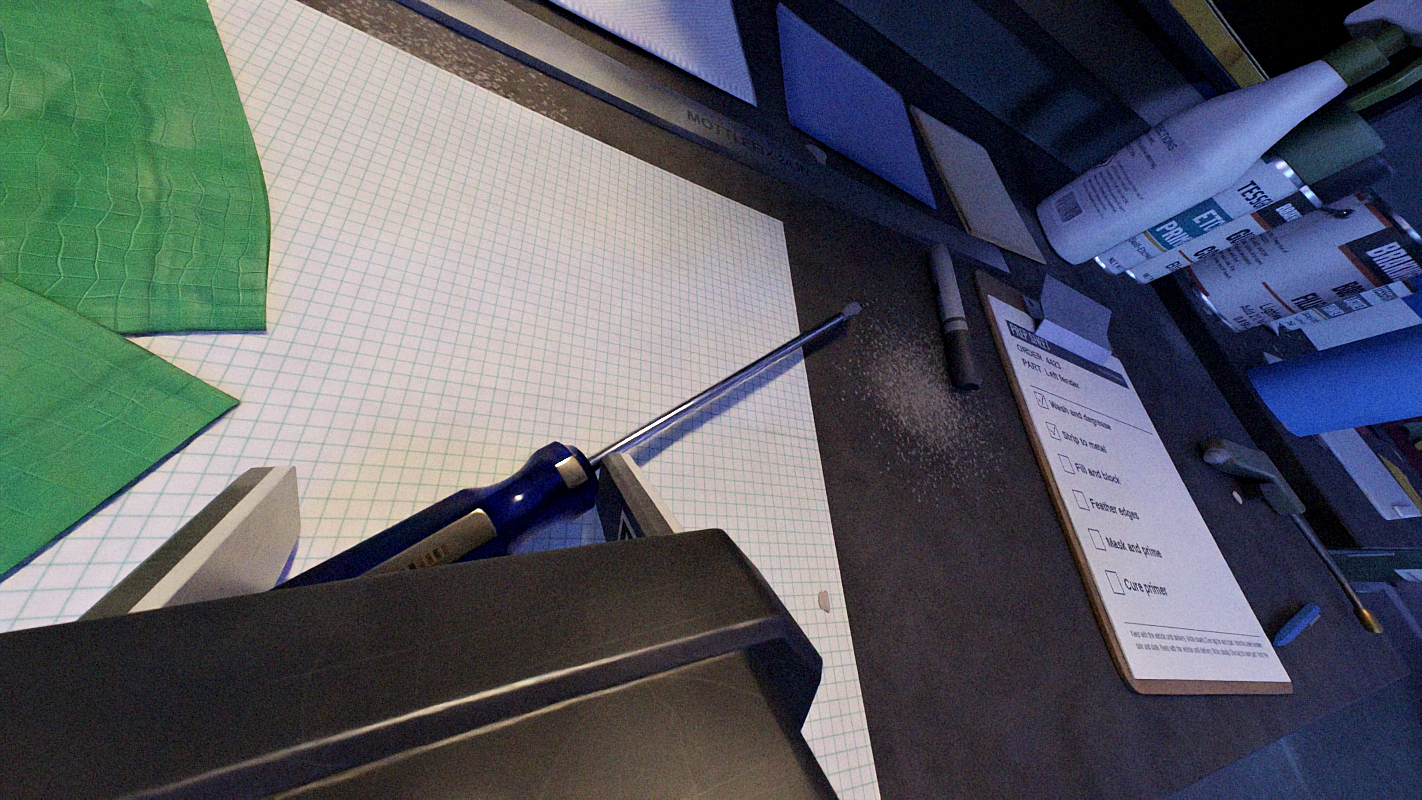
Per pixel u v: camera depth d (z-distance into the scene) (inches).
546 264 7.23
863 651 7.20
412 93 7.32
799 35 16.16
